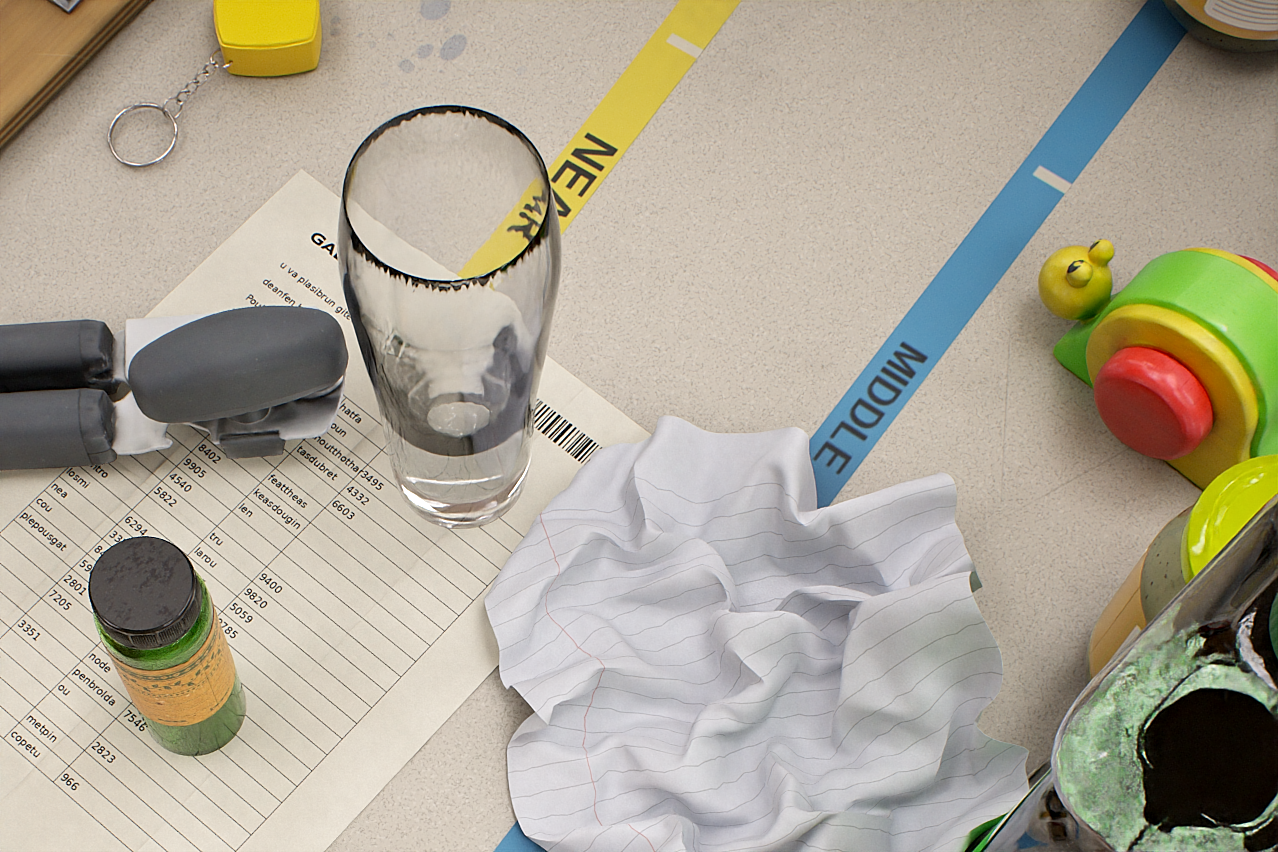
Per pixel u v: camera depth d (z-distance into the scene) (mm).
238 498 673
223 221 708
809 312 697
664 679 639
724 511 657
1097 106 724
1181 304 626
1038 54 732
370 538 669
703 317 697
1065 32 735
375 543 668
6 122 706
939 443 681
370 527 670
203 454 679
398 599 662
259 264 702
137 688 590
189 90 718
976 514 673
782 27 735
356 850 635
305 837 636
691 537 651
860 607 616
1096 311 669
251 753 645
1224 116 724
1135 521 672
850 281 701
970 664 605
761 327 695
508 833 637
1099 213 710
